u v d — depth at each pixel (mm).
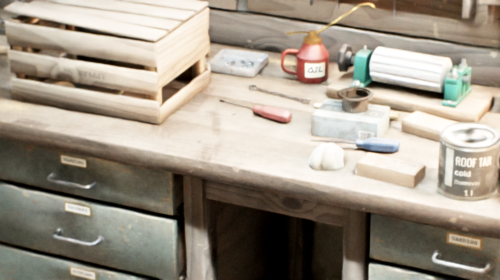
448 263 2622
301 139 2870
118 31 2864
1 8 3646
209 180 2853
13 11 2945
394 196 2623
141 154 2829
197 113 2996
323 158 2716
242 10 3364
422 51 3179
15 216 3095
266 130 2912
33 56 2976
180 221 2962
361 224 2729
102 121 2952
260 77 3196
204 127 2925
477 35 3106
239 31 3364
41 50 3356
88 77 2944
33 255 3125
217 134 2891
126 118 2954
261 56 3280
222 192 2853
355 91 2906
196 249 2937
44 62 2972
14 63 3005
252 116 2982
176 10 3004
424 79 2980
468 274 2655
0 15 3599
